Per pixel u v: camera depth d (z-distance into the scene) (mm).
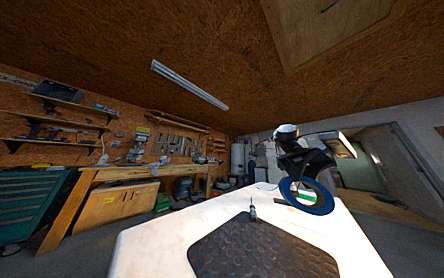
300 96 1372
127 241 271
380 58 843
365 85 1139
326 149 228
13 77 1045
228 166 3257
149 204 1259
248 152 3256
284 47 777
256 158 2976
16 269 614
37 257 688
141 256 232
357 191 2606
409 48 764
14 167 865
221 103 1557
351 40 717
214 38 744
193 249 253
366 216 1380
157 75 1103
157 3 584
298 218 409
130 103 1717
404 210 1605
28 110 1063
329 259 239
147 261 222
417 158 1298
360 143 2886
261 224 360
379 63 885
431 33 673
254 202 550
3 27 724
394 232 1073
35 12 640
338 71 977
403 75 995
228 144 3535
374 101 1423
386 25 642
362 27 655
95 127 1255
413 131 1343
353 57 843
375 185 2525
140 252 242
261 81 1135
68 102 1107
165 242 273
